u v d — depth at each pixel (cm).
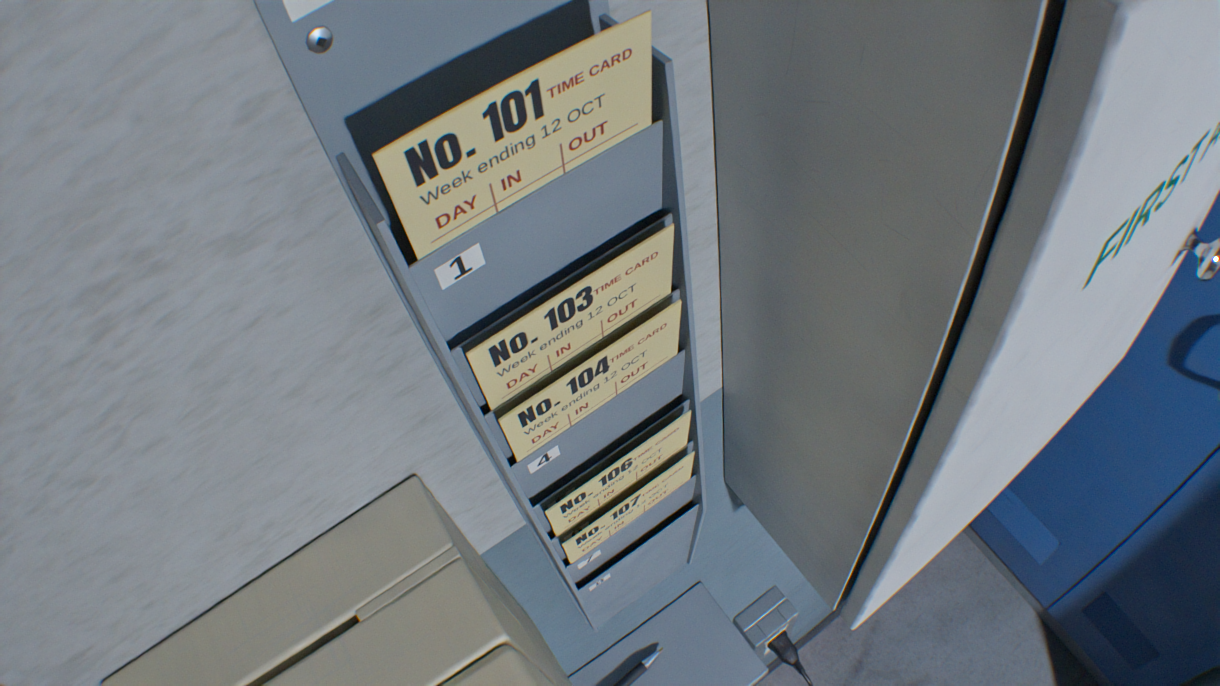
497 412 28.6
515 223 23.1
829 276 29.1
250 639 29.9
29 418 19.7
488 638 29.0
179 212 19.4
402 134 22.3
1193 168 28.3
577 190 23.8
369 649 29.2
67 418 20.8
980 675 141.0
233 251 21.4
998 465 41.2
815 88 23.6
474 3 20.7
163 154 18.1
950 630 147.8
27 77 14.2
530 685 27.9
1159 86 16.9
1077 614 128.7
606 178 24.2
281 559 32.2
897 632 149.7
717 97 29.3
